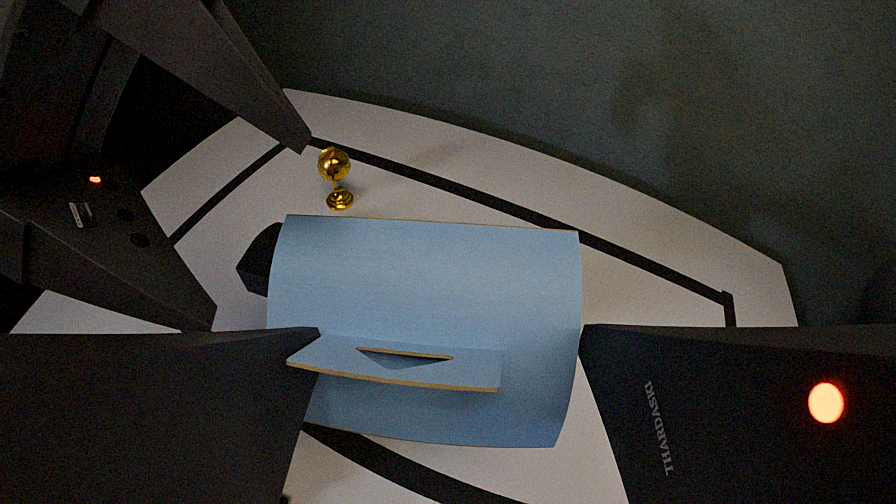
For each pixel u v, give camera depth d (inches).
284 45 34.21
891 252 15.46
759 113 18.45
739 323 15.93
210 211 18.02
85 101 2.55
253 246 14.21
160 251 3.51
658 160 26.45
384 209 19.31
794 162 18.75
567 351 3.74
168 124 62.76
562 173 23.43
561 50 23.96
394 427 4.00
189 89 48.80
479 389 2.48
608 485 10.38
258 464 1.98
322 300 3.93
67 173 2.66
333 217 4.34
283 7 30.09
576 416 12.45
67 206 2.40
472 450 11.38
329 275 3.99
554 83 26.34
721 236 21.24
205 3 3.30
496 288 3.89
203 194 18.98
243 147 22.73
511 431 3.89
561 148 30.49
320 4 28.58
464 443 4.04
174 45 1.99
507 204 20.54
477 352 3.62
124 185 3.66
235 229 17.28
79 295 2.41
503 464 11.06
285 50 34.73
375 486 10.07
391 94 34.12
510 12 23.32
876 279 17.32
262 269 13.46
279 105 2.71
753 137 20.00
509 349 3.78
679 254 19.33
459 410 3.84
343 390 3.90
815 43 12.08
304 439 10.85
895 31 7.31
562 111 27.86
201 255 15.79
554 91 26.87
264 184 19.99
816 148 16.68
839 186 16.81
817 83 13.72
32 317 10.26
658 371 2.09
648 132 25.24
